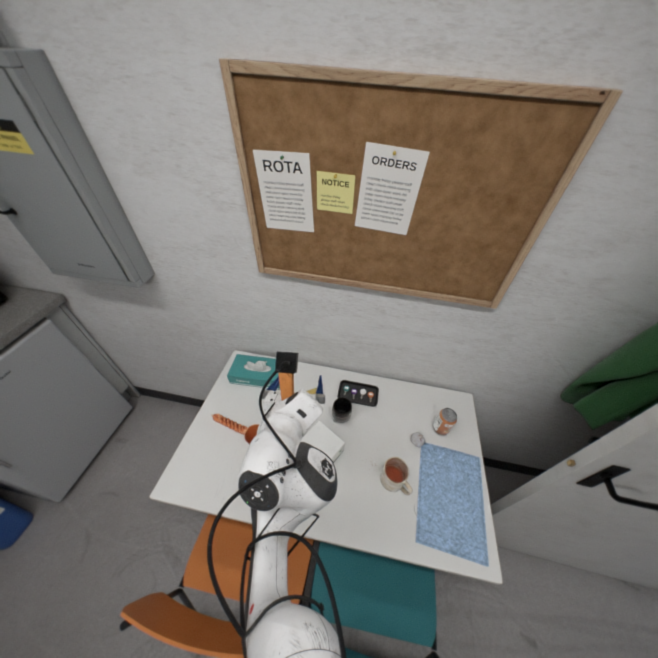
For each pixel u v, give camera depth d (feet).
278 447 1.575
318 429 3.370
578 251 2.507
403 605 3.232
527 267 2.695
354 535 2.860
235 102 2.153
